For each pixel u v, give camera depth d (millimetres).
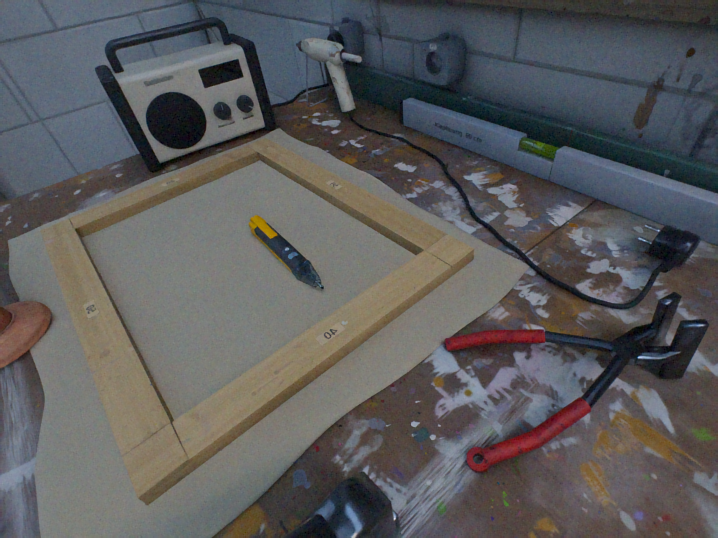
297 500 297
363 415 341
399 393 352
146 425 336
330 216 566
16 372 418
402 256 486
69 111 1451
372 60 852
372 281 460
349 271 475
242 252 526
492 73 631
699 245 447
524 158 589
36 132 1422
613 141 506
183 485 313
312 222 559
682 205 451
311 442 326
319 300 446
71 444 346
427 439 320
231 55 707
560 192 552
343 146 733
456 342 371
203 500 303
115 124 1557
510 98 627
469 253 453
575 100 546
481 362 366
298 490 302
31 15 1266
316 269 485
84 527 297
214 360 399
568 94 550
